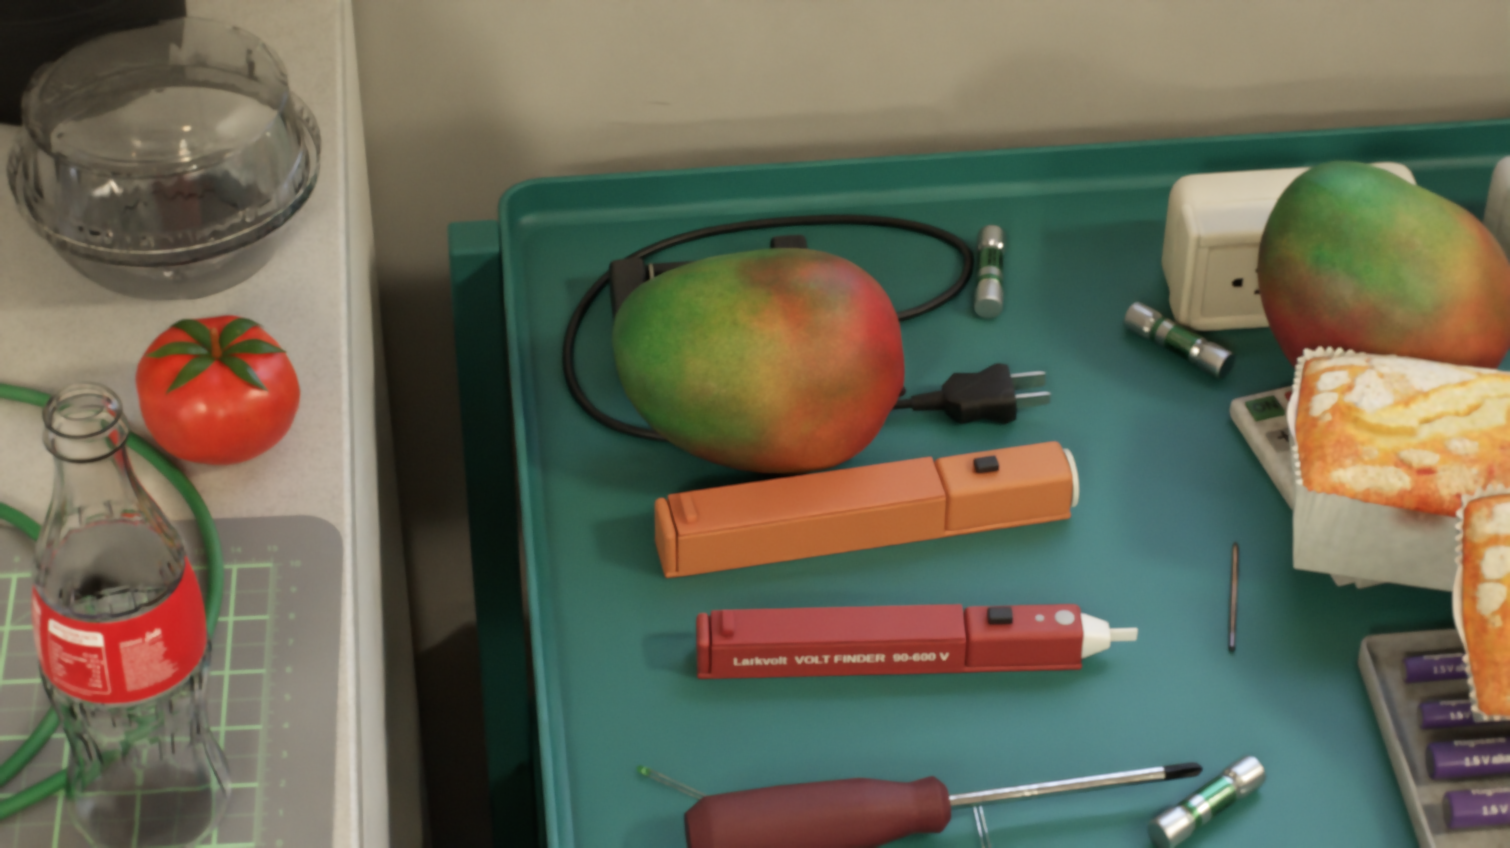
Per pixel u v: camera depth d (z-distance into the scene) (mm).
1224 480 1368
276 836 1020
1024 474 1333
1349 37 1591
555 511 1351
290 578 1106
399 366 1667
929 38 1563
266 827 1022
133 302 1219
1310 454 1284
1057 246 1486
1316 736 1259
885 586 1320
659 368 1314
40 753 1045
